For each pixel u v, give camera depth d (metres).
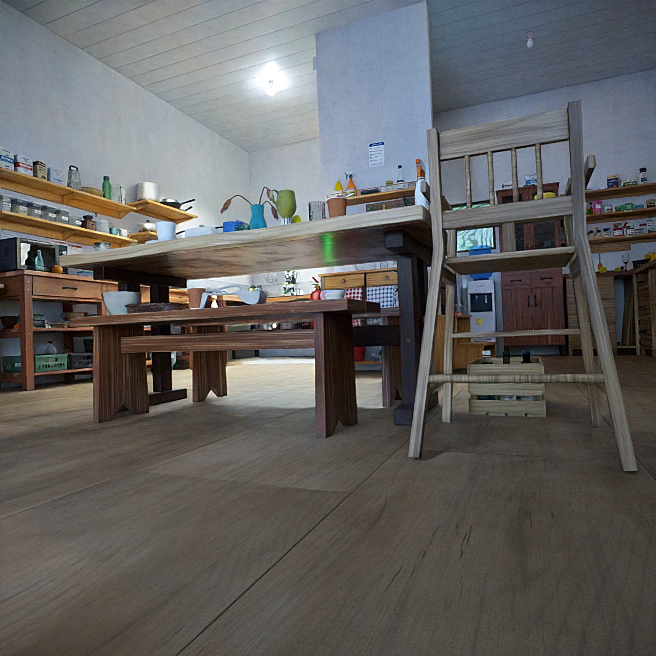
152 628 0.553
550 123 1.221
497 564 0.675
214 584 0.649
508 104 6.007
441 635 0.522
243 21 4.356
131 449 1.487
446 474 1.111
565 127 1.208
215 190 6.648
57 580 0.672
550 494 0.950
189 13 4.217
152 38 4.548
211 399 2.654
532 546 0.727
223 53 4.840
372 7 4.231
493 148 1.275
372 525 0.832
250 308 1.645
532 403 1.789
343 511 0.903
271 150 7.325
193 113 6.111
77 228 4.300
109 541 0.801
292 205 1.847
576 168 1.189
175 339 1.977
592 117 5.643
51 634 0.546
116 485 1.116
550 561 0.677
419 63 4.182
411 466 1.189
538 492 0.965
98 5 4.062
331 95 4.504
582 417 1.734
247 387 3.229
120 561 0.726
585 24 4.560
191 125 6.214
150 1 4.044
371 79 4.352
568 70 5.384
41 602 0.615
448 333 1.682
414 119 4.198
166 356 2.615
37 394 3.249
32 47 4.188
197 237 1.890
